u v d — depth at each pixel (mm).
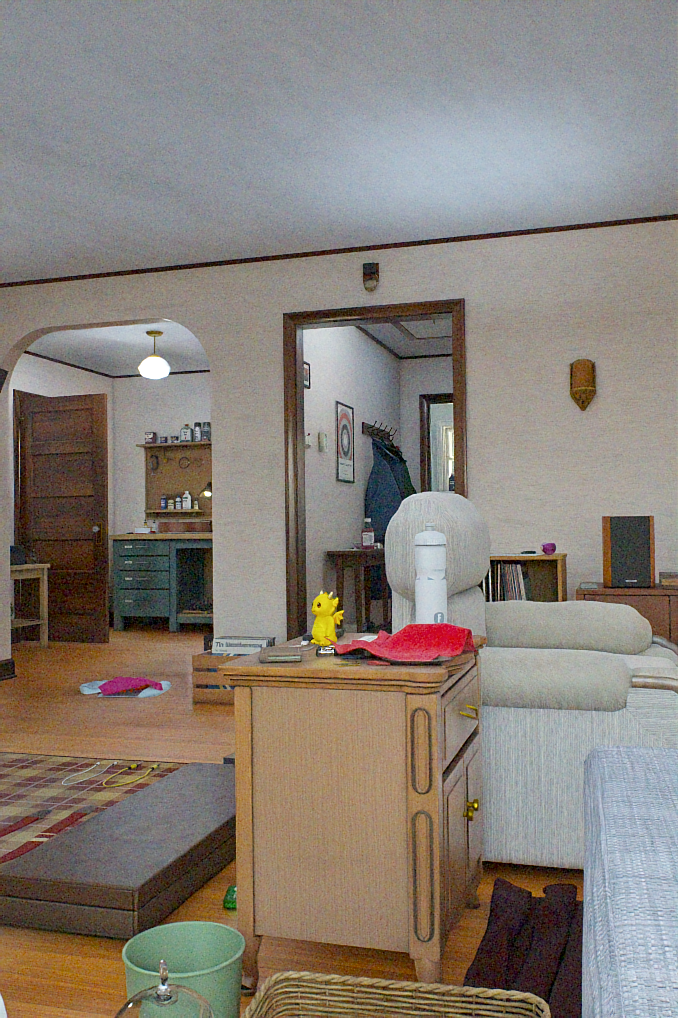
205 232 4858
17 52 3011
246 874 1831
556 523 4829
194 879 2343
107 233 4853
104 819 2563
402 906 1749
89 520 7626
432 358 8402
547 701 2382
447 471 11006
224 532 5360
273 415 5285
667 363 4685
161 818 2566
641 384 4719
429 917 1723
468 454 4965
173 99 3354
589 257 4801
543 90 3322
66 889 2121
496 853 2436
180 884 2269
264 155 3867
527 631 3179
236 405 5350
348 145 3777
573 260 4823
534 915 2181
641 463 4714
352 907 1777
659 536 4684
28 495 7815
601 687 2341
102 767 3600
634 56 3089
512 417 4901
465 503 2993
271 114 3486
